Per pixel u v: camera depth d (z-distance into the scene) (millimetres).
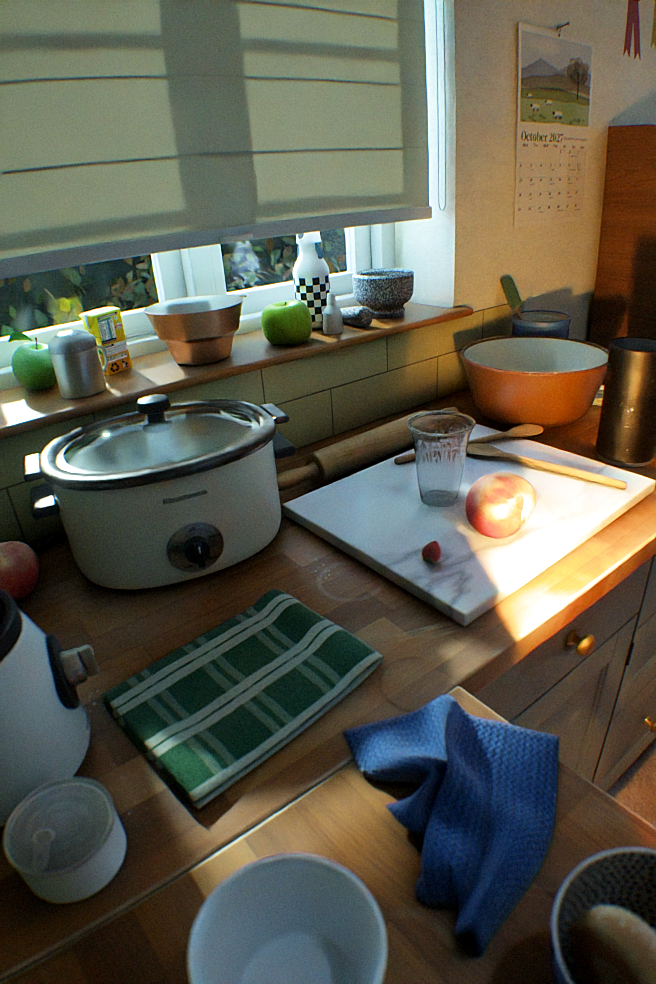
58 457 744
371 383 1207
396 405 1273
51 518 900
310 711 562
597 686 987
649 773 1446
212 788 491
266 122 941
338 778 504
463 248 1242
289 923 383
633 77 1400
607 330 1575
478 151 1173
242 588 758
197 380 941
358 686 597
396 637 658
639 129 1313
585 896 350
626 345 982
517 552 748
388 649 642
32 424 811
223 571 794
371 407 1230
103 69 770
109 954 380
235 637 650
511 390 1069
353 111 1027
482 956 367
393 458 1024
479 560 738
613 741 1163
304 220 1038
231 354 1051
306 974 361
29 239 795
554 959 295
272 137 956
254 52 886
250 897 368
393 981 358
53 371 916
